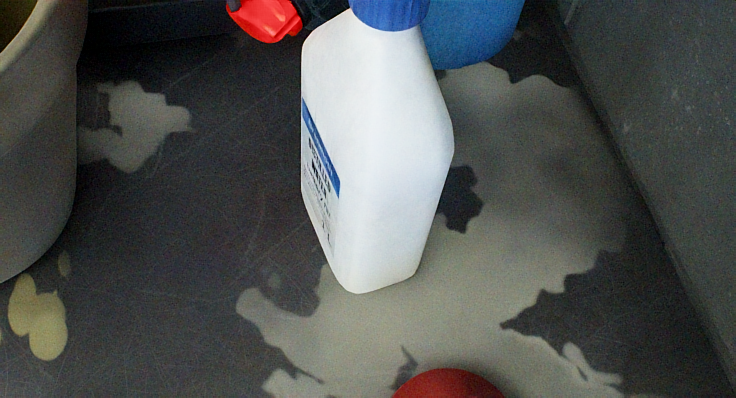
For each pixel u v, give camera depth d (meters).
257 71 0.598
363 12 0.333
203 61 0.598
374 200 0.395
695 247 0.514
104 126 0.559
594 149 0.585
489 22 0.578
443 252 0.528
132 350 0.474
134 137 0.556
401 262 0.479
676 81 0.503
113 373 0.466
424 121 0.370
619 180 0.572
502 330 0.502
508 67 0.621
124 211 0.524
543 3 0.664
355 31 0.354
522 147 0.581
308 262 0.516
